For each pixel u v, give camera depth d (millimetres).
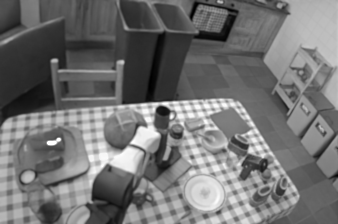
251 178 1162
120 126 832
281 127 2800
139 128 542
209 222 885
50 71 1184
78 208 594
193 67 2679
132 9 1485
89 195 660
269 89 3236
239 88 2889
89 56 1852
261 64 3614
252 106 2782
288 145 2643
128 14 1488
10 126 567
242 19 2885
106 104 1052
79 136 750
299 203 2150
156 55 1631
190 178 953
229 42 3050
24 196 491
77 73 846
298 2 3129
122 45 1327
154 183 845
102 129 855
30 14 1193
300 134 2822
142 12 1559
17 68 877
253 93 2974
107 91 1757
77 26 1606
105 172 374
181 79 2425
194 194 926
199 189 955
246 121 1434
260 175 1176
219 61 3064
